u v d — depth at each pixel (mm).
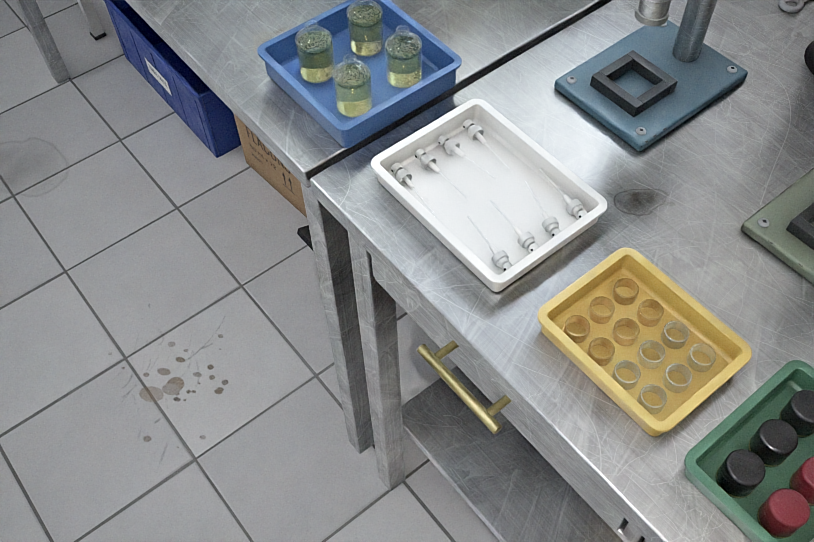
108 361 1838
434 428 1464
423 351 907
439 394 1502
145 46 2137
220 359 1836
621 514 818
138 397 1787
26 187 2133
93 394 1793
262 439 1726
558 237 850
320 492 1660
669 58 1023
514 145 948
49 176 2154
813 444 745
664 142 962
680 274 857
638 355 792
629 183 928
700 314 796
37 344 1867
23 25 2499
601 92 987
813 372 757
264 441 1724
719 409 771
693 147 957
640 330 816
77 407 1776
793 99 998
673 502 722
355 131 949
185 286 1948
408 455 1701
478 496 1393
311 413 1758
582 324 818
